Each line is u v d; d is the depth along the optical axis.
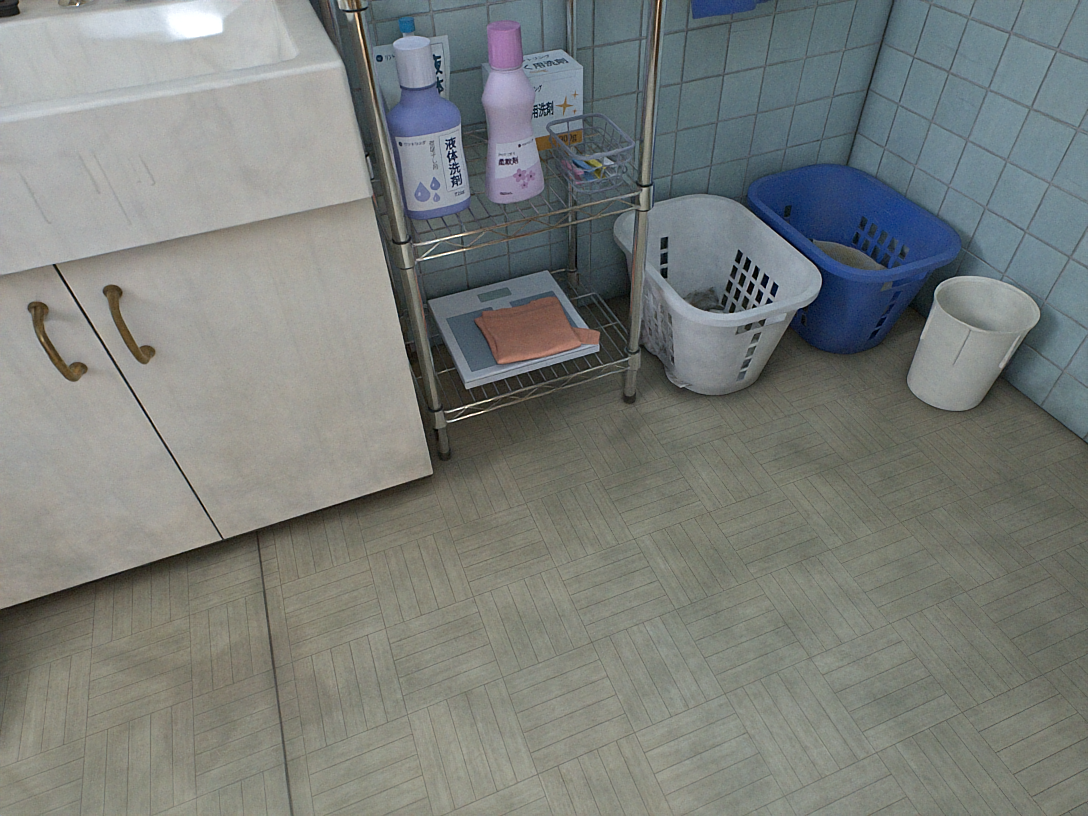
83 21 0.997
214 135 0.827
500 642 1.214
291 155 0.873
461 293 1.628
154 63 1.050
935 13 1.520
